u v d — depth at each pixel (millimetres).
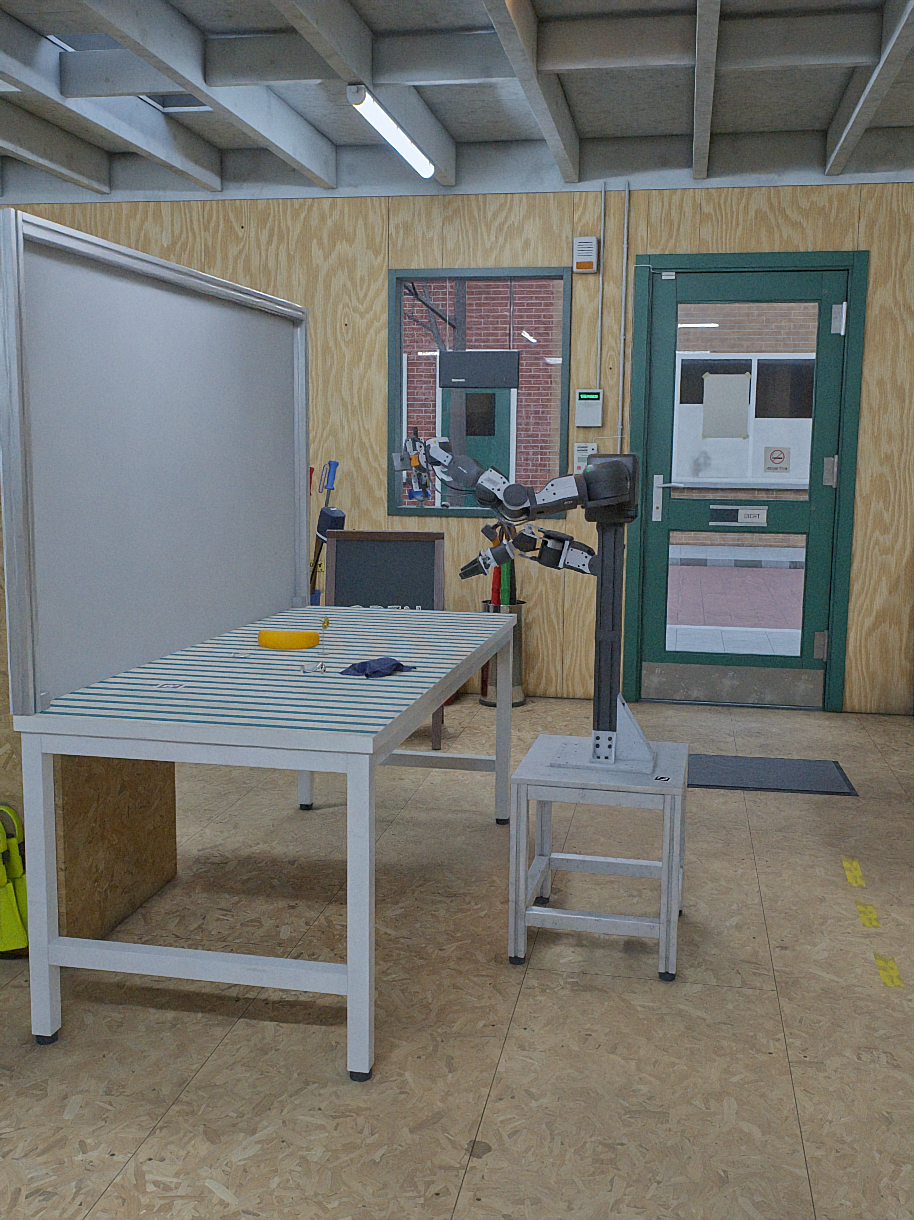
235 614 3592
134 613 2959
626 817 4149
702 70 3994
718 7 3422
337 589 5113
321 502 6158
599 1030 2643
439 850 3791
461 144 5792
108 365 2786
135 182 6102
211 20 4159
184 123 5513
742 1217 2014
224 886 3466
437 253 5886
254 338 3655
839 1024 2687
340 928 3177
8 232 2319
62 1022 2654
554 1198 2057
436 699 2893
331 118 5391
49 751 2461
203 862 3660
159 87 4410
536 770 2964
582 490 2795
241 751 2377
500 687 3991
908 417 5602
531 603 6034
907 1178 2129
